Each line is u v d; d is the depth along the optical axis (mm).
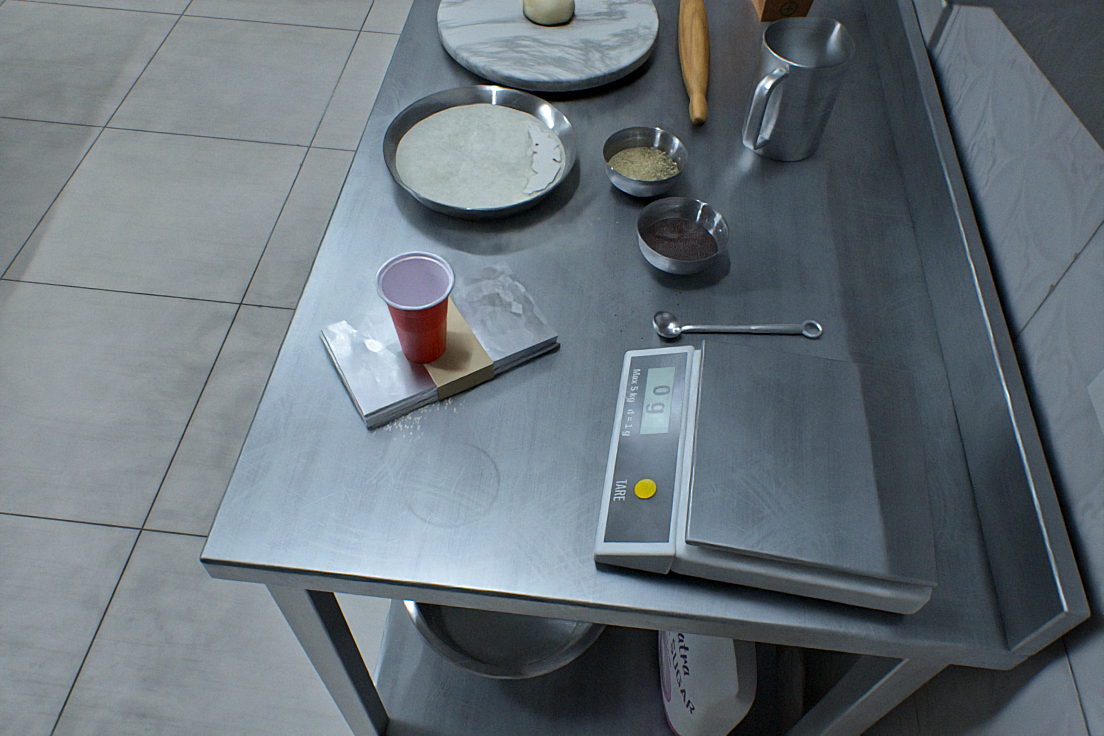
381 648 1348
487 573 713
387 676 1321
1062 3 316
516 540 732
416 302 815
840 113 1119
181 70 2602
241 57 2653
